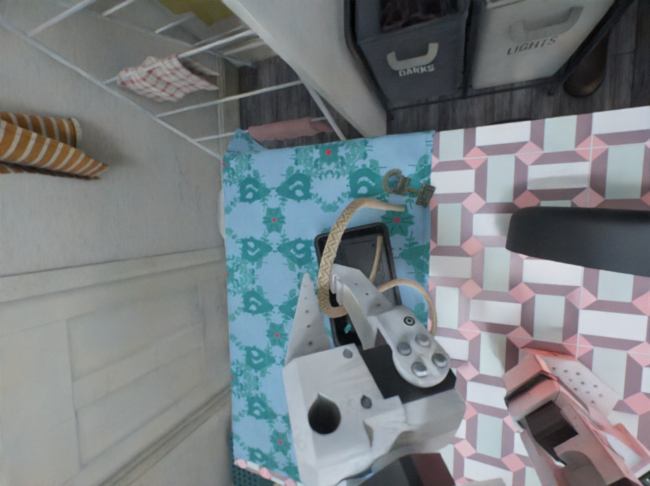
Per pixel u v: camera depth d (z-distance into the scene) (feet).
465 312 1.218
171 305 4.277
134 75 2.578
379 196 1.325
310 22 1.805
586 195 1.023
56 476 3.035
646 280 0.977
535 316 1.117
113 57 3.216
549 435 0.746
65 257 2.848
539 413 0.811
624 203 0.984
